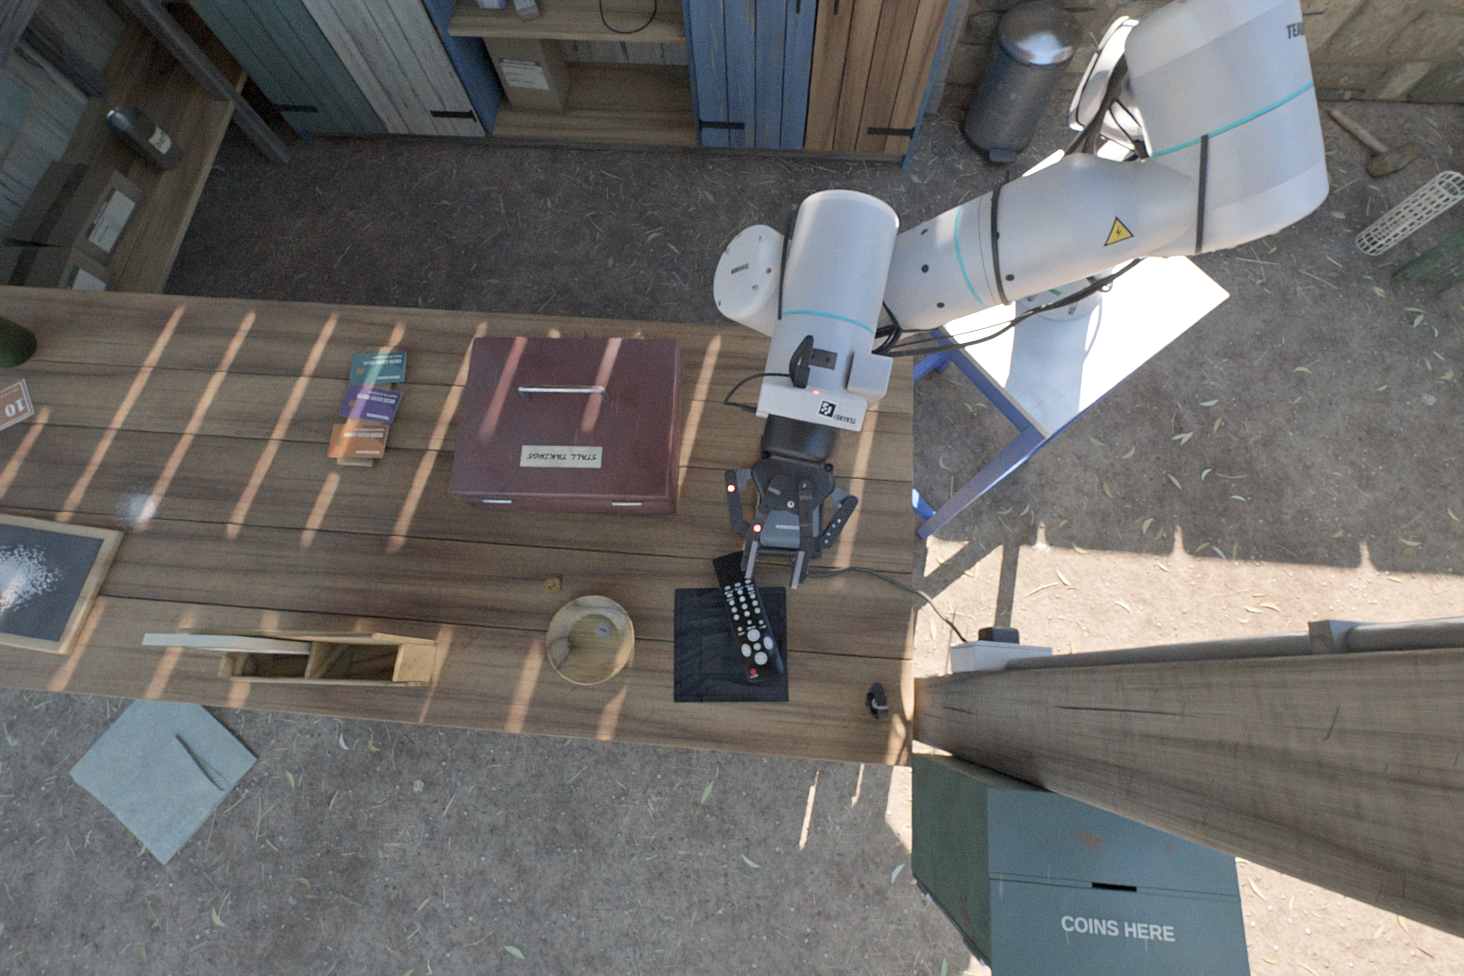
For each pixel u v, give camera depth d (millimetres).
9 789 1706
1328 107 2242
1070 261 536
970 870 505
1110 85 550
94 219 1821
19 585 902
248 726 1735
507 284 2124
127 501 949
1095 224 512
